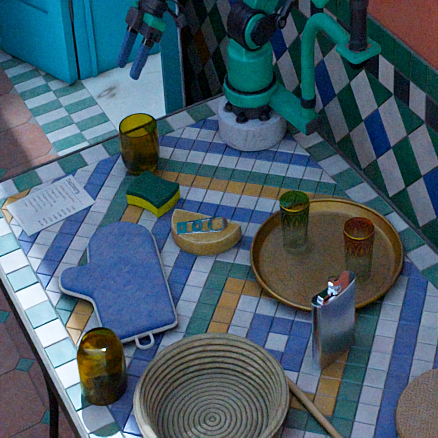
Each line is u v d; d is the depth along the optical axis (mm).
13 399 2936
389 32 2084
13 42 4154
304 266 2025
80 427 1782
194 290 2001
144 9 2055
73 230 2145
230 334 1825
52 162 2316
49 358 1900
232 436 1735
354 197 2167
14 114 3922
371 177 2287
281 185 2211
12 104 3969
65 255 2093
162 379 1801
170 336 1919
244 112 2286
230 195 2195
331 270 2012
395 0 2044
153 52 4157
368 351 1864
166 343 1907
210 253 2061
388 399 1786
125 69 4094
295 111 2221
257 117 2290
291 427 1757
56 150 3750
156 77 4041
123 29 4053
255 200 2178
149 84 4010
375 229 2088
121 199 2207
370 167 2280
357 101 2256
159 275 1999
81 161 2308
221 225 2079
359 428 1746
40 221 2169
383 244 2055
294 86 2494
